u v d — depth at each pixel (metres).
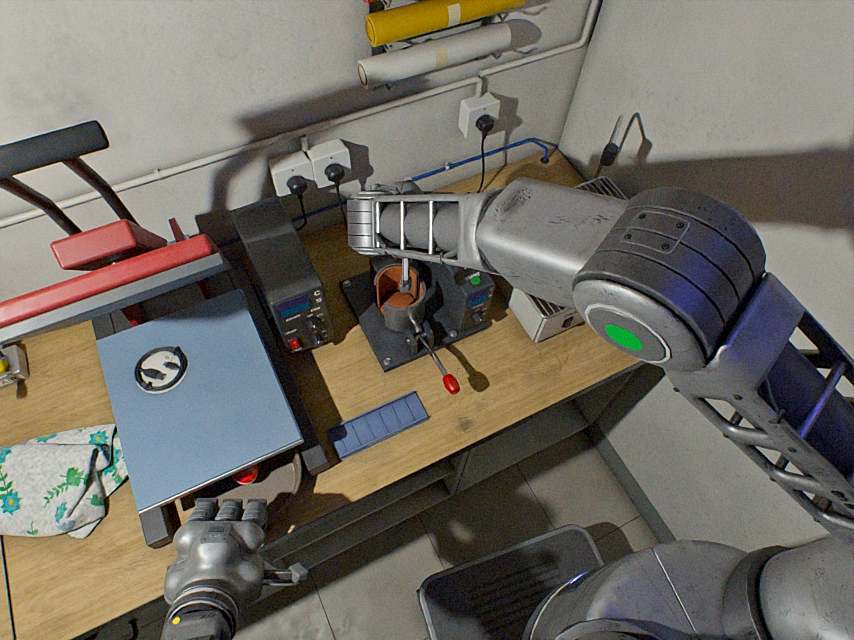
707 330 0.371
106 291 0.657
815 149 0.916
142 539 1.010
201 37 0.889
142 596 0.964
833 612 0.594
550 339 1.248
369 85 1.034
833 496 0.441
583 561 1.594
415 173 1.382
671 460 1.644
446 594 1.540
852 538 0.488
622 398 1.761
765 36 0.919
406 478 1.098
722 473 1.453
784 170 0.979
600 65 1.290
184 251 0.682
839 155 0.885
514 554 1.598
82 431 1.076
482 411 1.156
